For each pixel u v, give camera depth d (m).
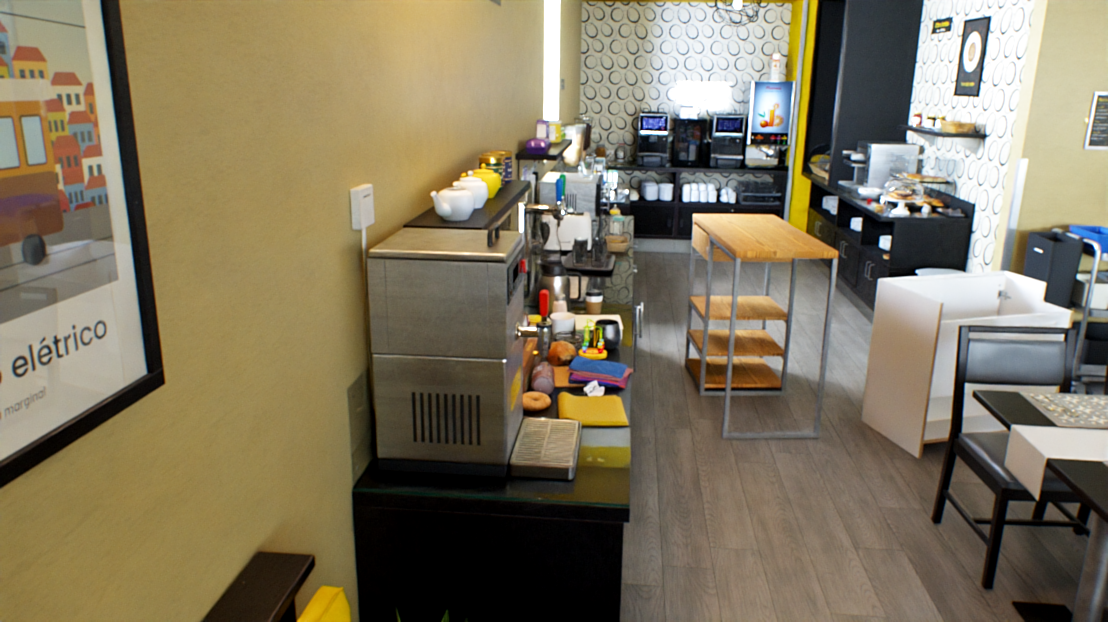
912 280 4.043
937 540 3.122
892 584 2.843
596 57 8.295
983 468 2.856
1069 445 2.291
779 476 3.603
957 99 5.575
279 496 1.347
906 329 3.830
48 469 0.802
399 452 1.752
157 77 0.960
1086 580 2.401
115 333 0.880
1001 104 4.906
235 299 1.170
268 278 1.275
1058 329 3.030
